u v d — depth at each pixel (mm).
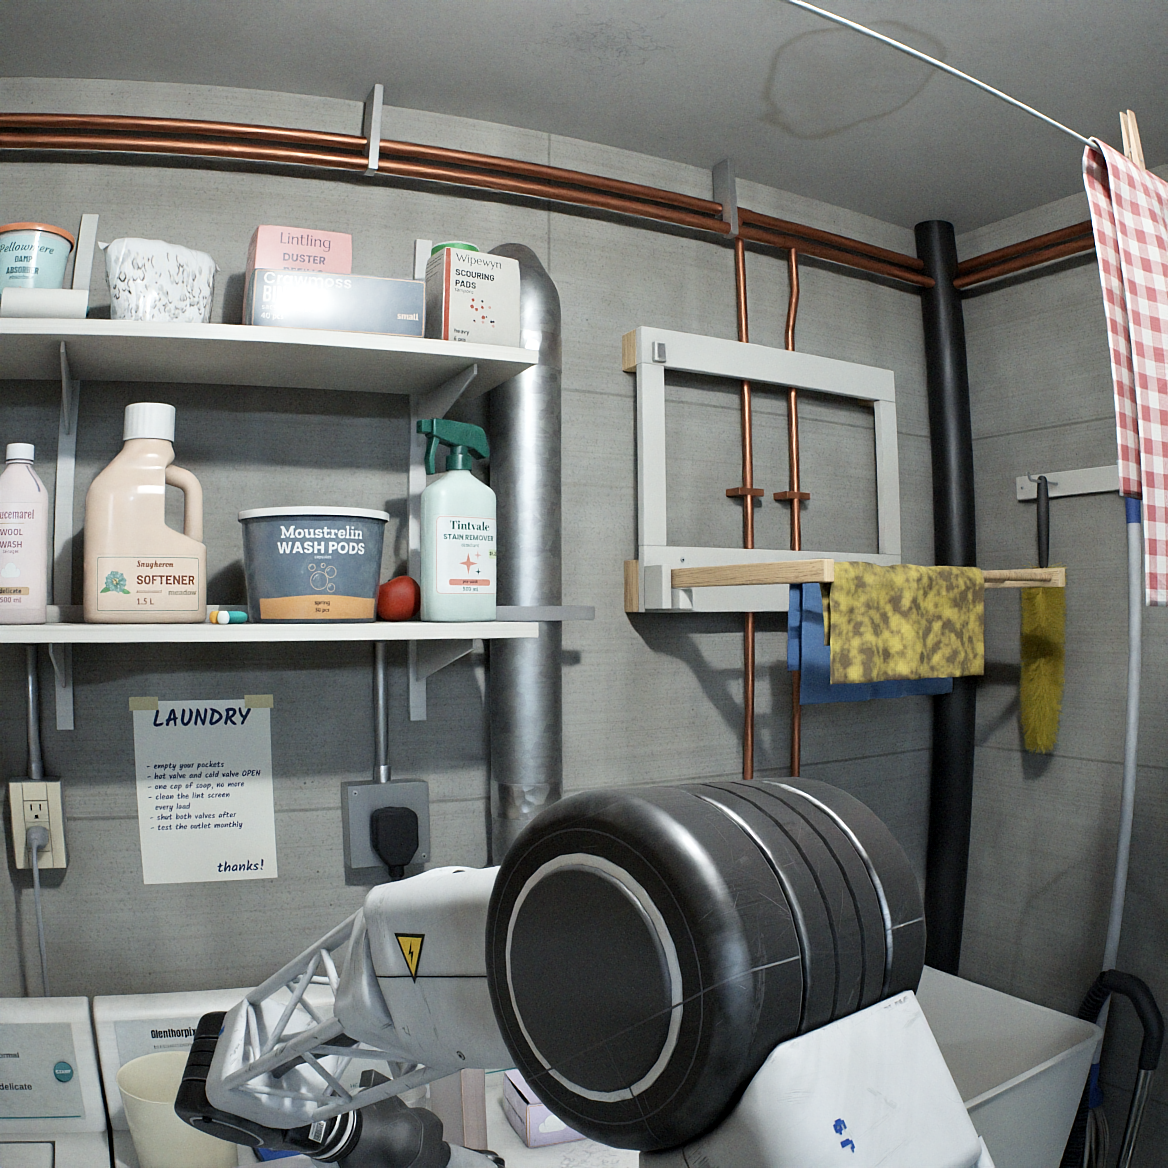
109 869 1189
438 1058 363
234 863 1266
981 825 1824
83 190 1165
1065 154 1408
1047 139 1365
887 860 305
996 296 1769
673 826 267
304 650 1318
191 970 1234
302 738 1315
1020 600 1750
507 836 1355
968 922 1837
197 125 1198
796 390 1650
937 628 1245
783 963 252
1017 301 1721
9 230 956
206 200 1246
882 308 1797
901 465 1808
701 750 1600
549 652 1362
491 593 1224
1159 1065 1372
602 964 270
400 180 1374
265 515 1075
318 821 1323
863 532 1760
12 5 927
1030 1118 1183
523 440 1350
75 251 1165
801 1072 242
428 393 1334
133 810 1208
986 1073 1455
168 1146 805
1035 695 1603
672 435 1578
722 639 1618
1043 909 1663
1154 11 935
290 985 535
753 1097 240
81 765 1177
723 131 1466
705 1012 244
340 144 1298
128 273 1018
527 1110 971
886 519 1704
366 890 1351
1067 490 1626
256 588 1099
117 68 1144
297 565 1078
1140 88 1140
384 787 1321
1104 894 1537
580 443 1505
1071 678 1636
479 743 1430
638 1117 257
